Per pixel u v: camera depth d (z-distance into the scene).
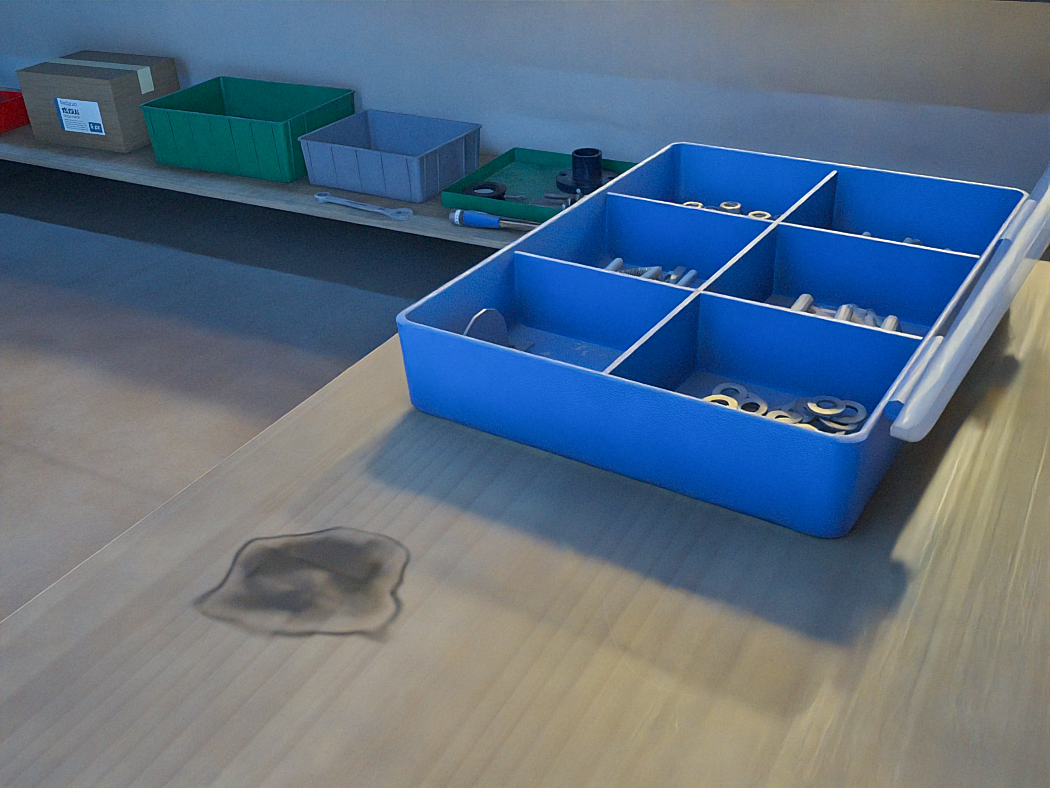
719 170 0.705
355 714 0.360
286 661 0.382
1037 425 0.494
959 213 0.634
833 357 0.497
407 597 0.409
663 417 0.440
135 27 3.392
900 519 0.438
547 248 0.602
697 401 0.428
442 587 0.413
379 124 2.892
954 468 0.468
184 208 3.264
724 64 2.541
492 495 0.464
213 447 2.099
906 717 0.350
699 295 0.521
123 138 3.020
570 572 0.418
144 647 0.391
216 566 0.430
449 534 0.441
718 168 0.705
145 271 2.860
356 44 3.018
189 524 0.454
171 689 0.373
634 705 0.358
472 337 0.531
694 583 0.409
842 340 0.491
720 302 0.517
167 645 0.392
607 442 0.464
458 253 2.884
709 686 0.364
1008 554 0.417
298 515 0.457
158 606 0.410
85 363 2.422
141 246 3.013
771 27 2.451
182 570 0.428
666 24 2.565
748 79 2.530
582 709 0.358
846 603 0.397
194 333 2.531
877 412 0.415
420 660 0.380
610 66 2.682
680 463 0.447
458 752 0.344
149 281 2.802
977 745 0.339
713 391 0.509
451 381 0.499
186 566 0.430
